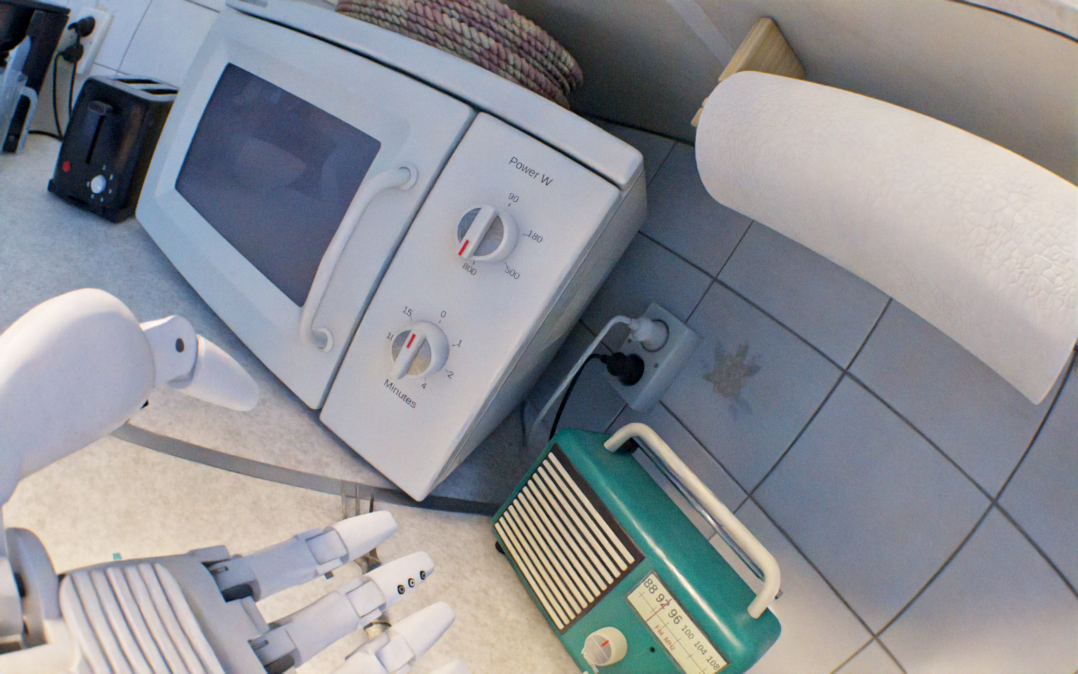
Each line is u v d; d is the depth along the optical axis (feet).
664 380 1.776
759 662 1.162
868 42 0.592
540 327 1.192
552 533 1.136
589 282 1.507
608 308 2.201
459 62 0.993
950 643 0.726
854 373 1.258
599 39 1.478
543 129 0.979
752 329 1.600
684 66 1.298
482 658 0.920
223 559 0.282
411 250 1.098
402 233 1.111
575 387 2.214
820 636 1.054
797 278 1.503
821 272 1.432
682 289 1.900
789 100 0.617
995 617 0.646
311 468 1.141
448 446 1.163
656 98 1.773
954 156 0.390
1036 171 0.301
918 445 1.030
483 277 1.068
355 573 0.941
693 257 1.899
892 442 1.100
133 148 1.212
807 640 1.079
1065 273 0.259
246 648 0.226
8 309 0.650
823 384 1.335
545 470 1.211
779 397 1.447
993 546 0.739
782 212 0.689
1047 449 0.680
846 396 1.261
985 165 0.354
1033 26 0.225
